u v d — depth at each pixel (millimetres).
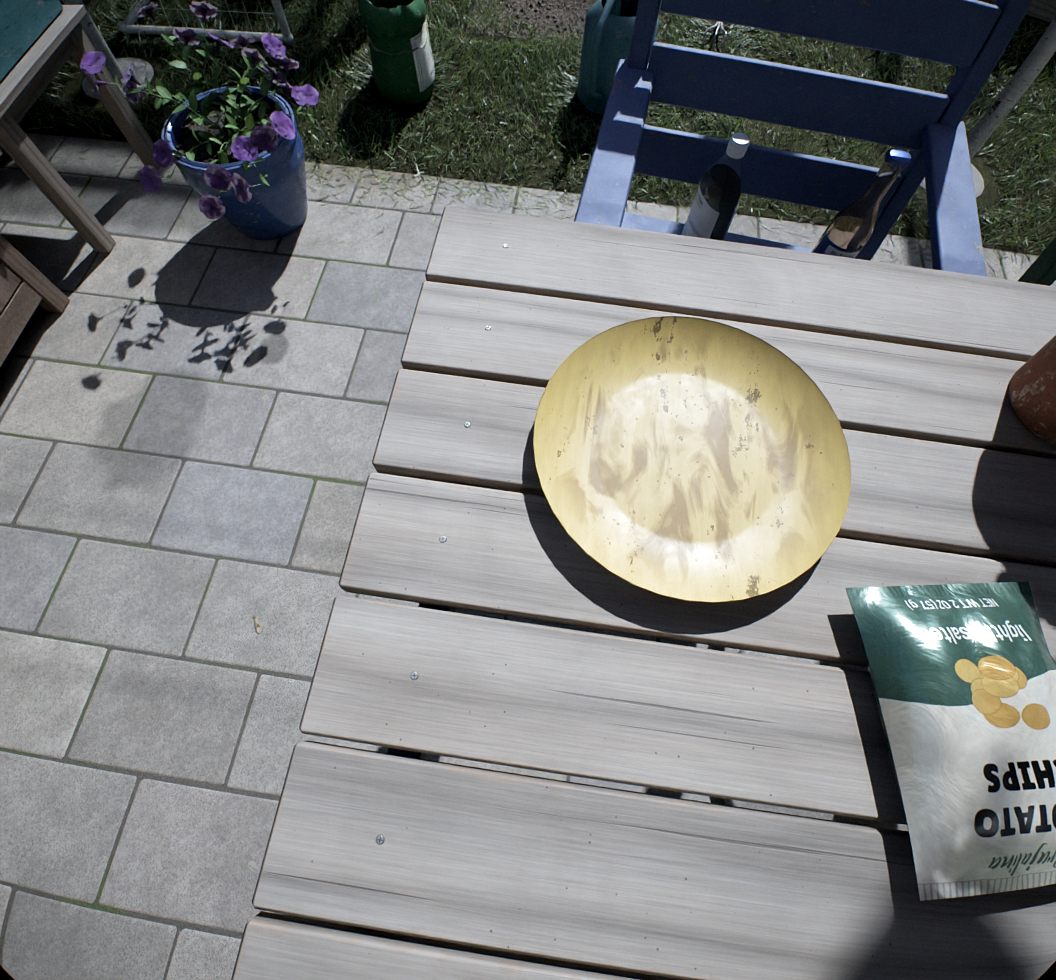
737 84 760
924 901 342
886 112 748
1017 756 335
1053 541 438
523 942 330
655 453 455
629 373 481
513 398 476
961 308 528
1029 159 1688
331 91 1721
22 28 1124
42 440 1236
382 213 1523
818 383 490
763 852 351
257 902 335
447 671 390
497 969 325
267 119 1237
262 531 1166
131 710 1026
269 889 337
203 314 1378
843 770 371
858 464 460
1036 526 442
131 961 880
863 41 692
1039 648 368
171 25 1830
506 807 358
